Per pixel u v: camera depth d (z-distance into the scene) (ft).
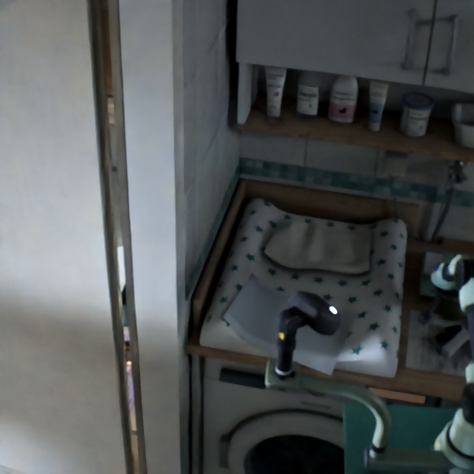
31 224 5.891
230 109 6.787
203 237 6.487
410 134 6.549
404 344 6.376
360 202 7.506
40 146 5.447
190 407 7.091
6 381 7.113
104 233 5.755
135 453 8.077
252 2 5.872
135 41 4.798
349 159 7.344
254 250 7.005
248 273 6.761
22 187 5.708
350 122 6.714
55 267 6.077
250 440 6.966
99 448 7.296
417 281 7.013
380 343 6.045
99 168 5.436
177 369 6.379
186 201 5.696
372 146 6.499
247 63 6.395
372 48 5.843
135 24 4.732
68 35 4.885
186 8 4.871
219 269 7.007
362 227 7.493
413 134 6.540
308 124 6.688
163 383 6.520
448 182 7.216
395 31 5.721
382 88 6.421
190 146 5.550
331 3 5.724
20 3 4.847
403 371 6.135
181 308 6.137
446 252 7.350
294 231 7.240
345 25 5.794
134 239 5.701
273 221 7.468
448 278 5.563
